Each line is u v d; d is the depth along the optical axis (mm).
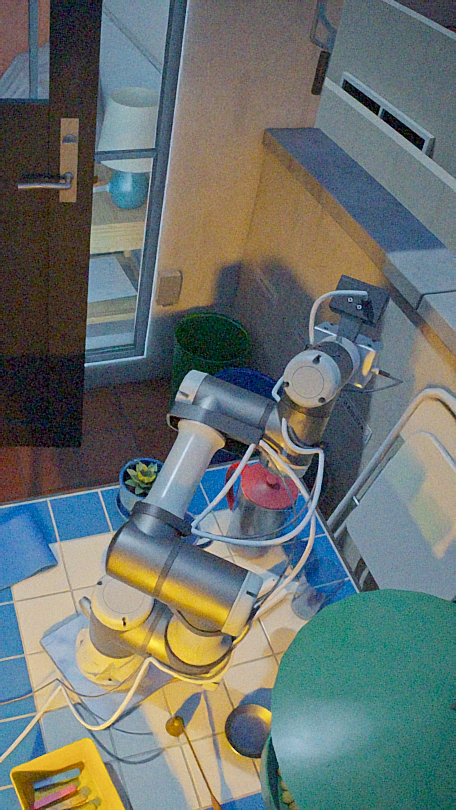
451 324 1343
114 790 909
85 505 1330
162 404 2538
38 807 931
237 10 1667
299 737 478
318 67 1723
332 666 508
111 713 1040
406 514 1503
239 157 2003
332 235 1745
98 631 980
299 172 1808
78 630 1135
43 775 974
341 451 1875
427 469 1438
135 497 1235
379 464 1702
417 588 1471
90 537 1282
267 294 2158
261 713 1050
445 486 1389
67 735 1025
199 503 1347
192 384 838
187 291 2347
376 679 486
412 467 1482
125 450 2377
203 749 1019
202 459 812
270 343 2199
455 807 427
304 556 786
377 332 1626
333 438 1907
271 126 1950
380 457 1589
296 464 809
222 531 1305
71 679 1075
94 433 2426
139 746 1018
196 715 1056
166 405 2536
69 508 1323
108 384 2584
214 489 1373
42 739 1018
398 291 1520
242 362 2253
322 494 1890
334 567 1258
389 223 1608
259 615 1170
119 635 956
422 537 1456
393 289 1537
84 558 1248
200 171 2007
